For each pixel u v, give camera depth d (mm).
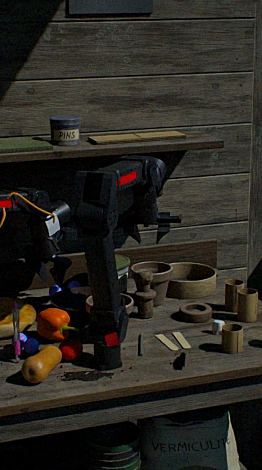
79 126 2202
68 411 1771
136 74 2329
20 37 2201
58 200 2225
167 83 2365
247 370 1864
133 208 2007
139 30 2298
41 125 2282
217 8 2352
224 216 2536
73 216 1724
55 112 2285
